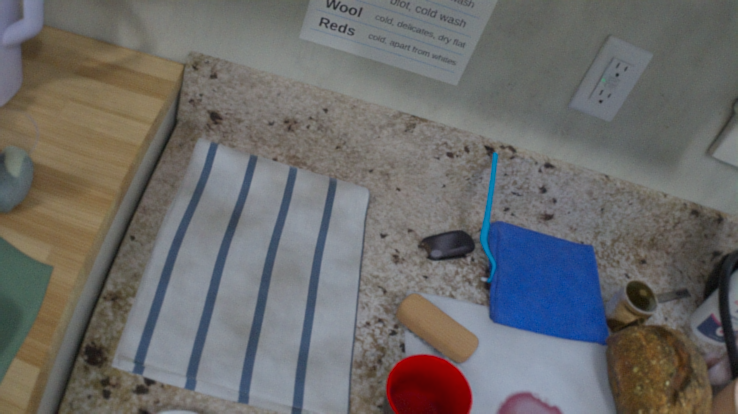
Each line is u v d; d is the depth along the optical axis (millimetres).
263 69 728
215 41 704
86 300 515
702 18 646
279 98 728
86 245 483
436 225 771
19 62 565
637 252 864
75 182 528
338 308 619
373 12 672
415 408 553
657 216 834
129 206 631
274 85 716
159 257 584
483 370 620
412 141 762
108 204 526
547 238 809
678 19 651
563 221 845
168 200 654
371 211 752
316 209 715
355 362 581
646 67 698
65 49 664
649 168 803
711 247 879
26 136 544
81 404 438
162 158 698
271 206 695
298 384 533
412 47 699
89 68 655
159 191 658
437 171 792
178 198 652
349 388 551
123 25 691
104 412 443
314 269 648
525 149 787
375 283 668
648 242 871
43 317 413
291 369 544
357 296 642
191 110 745
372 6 667
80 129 580
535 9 659
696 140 766
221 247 626
